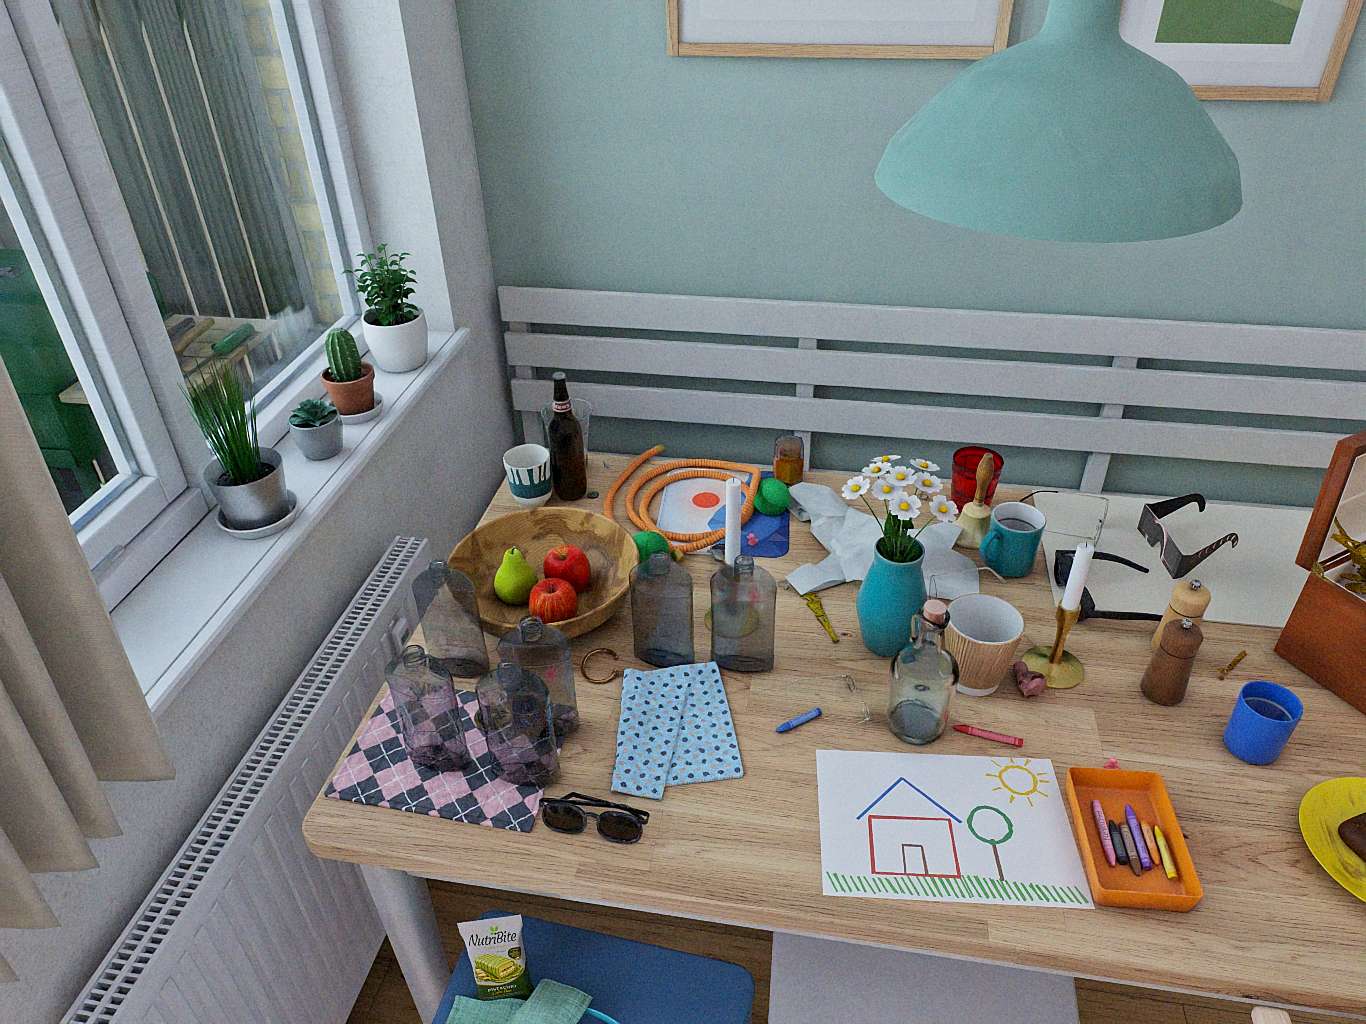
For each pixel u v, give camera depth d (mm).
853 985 1289
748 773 1224
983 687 1306
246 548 1413
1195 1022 1684
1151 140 857
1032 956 1030
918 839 1139
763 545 1606
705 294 2128
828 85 1837
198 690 1279
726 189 1986
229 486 1406
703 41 1820
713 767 1228
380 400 1736
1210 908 1059
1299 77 1682
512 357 2238
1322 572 1277
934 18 1730
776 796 1194
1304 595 1306
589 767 1238
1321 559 1290
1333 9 1617
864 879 1098
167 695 1182
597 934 1356
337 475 1567
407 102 1747
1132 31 1688
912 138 962
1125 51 896
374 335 1803
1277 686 1212
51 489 809
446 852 1139
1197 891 1046
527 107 1961
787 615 1465
